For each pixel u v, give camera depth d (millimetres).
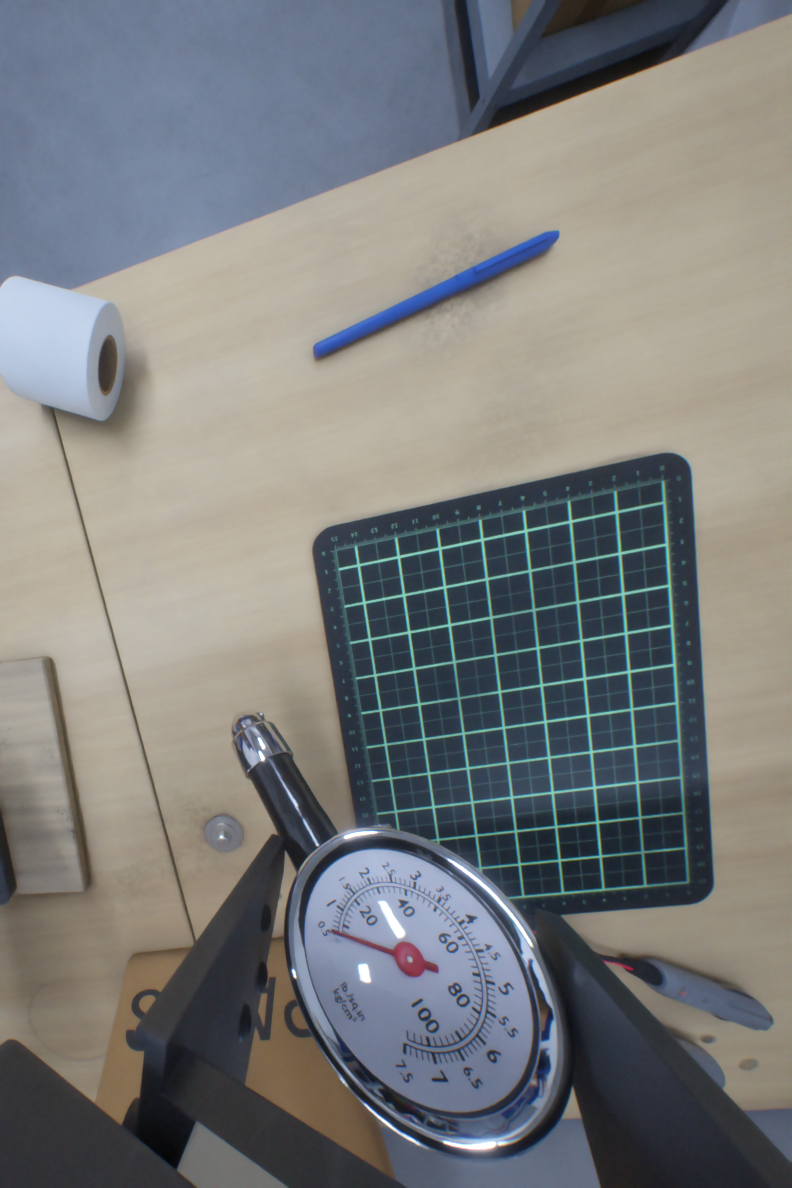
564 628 231
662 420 214
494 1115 68
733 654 225
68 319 187
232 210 1005
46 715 266
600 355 213
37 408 251
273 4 937
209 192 1005
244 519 246
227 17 951
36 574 266
